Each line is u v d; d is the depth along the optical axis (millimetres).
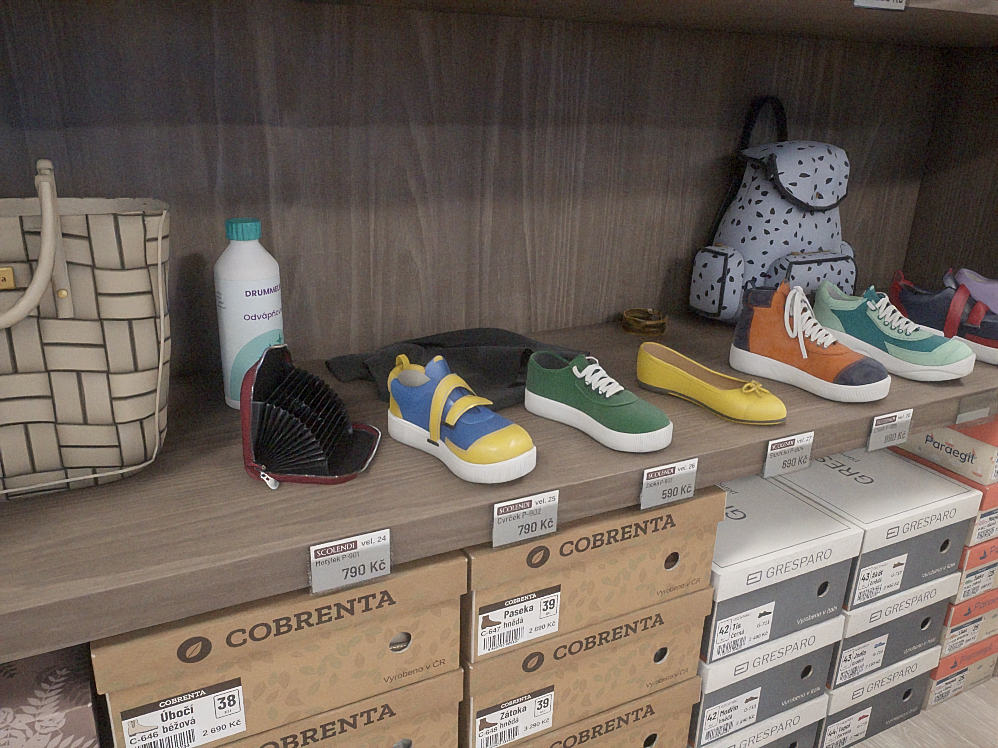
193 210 921
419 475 751
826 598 1004
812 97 1294
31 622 556
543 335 1173
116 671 594
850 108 1340
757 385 898
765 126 1269
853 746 1156
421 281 1081
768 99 1217
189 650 615
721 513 854
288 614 646
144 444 712
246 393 704
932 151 1452
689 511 830
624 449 806
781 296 998
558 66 1073
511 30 1027
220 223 939
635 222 1212
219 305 847
